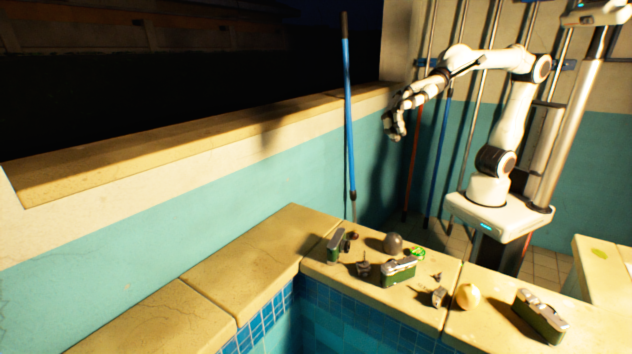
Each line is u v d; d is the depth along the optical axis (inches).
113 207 26.31
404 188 108.15
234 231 40.10
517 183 48.68
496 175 43.13
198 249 35.53
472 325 27.35
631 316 28.16
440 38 83.78
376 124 75.23
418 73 90.63
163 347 25.56
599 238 79.72
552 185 41.67
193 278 33.25
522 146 46.87
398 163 100.29
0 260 20.77
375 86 76.46
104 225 26.01
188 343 25.89
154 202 29.46
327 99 57.37
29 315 22.89
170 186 30.55
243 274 33.79
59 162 26.02
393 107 28.19
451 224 92.49
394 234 36.34
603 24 31.78
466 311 28.81
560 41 69.79
